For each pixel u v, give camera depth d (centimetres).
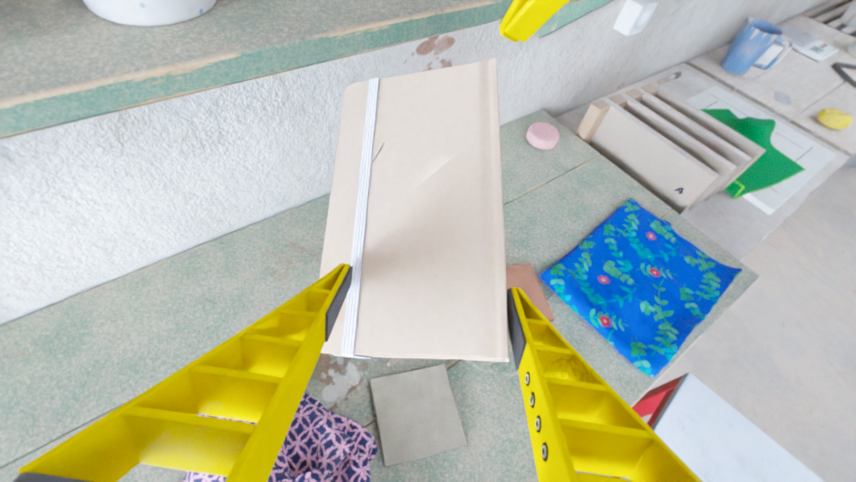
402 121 18.7
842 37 165.4
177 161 51.7
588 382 11.7
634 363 59.1
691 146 84.0
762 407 152.9
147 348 53.3
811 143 110.0
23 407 47.5
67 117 24.2
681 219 80.5
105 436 8.2
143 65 25.3
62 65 24.3
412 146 18.0
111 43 26.3
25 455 45.0
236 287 60.1
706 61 136.9
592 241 72.2
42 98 22.8
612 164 88.7
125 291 57.7
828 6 187.5
